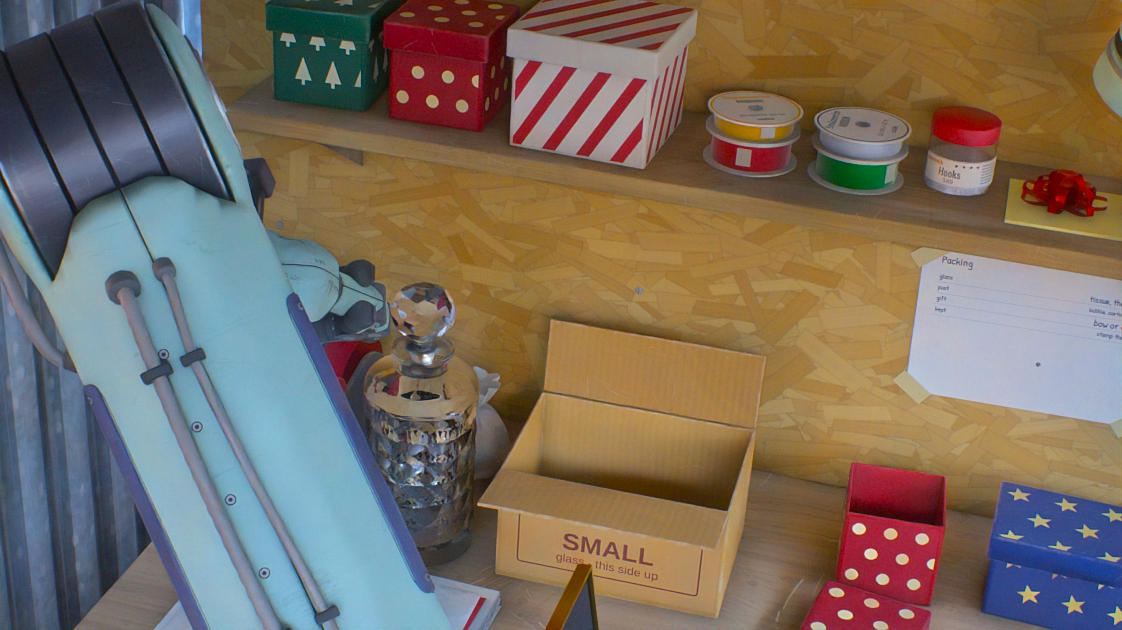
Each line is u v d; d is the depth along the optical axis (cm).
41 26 145.2
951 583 155.0
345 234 172.4
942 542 148.6
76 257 66.4
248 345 66.4
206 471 64.8
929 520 157.2
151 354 64.9
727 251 161.0
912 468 165.3
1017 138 148.4
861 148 139.8
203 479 64.6
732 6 150.6
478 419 162.2
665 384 156.3
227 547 64.5
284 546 64.9
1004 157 149.4
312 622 65.1
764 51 151.5
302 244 116.9
